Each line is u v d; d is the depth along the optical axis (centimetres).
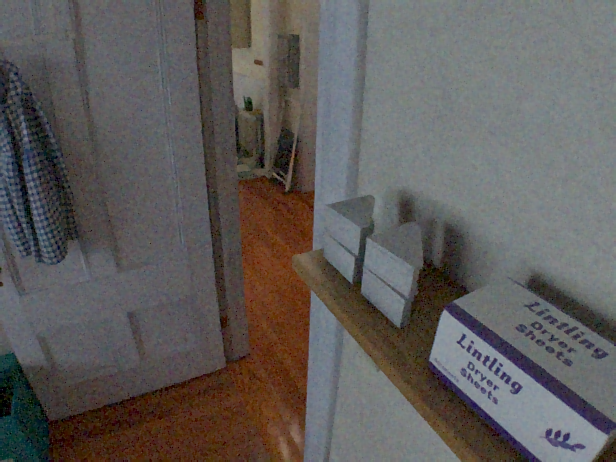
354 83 61.2
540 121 36.7
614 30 28.0
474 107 43.9
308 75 385.8
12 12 113.1
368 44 58.7
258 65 488.1
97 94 137.6
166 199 167.4
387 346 42.0
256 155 504.7
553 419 26.6
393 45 53.8
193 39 144.1
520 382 29.0
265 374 220.1
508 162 41.3
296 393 208.5
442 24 45.1
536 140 37.6
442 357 36.8
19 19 115.0
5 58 117.9
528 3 34.5
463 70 44.1
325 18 63.8
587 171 33.3
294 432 187.2
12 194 127.1
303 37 369.7
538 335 31.6
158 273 178.6
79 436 178.5
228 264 198.5
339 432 98.1
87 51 129.8
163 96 148.8
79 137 139.7
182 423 189.9
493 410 32.0
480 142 44.2
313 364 99.9
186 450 176.6
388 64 55.7
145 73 142.5
